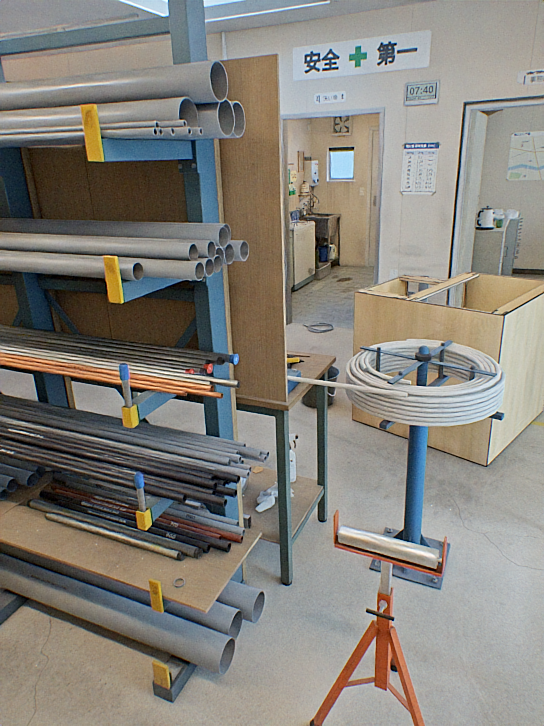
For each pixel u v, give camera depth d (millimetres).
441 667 1921
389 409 1916
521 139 7184
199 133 1267
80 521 2051
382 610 1537
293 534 2289
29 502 2176
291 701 1820
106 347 1886
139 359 1770
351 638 2041
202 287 1749
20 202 2027
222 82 1358
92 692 1880
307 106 4966
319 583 2301
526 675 1887
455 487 2917
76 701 1853
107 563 1870
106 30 1660
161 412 3900
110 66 5672
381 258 5136
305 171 8164
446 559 2400
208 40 5152
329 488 2944
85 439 1969
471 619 2108
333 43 4701
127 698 1853
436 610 2152
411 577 2304
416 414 1875
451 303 4995
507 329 2859
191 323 1905
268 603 2209
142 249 1425
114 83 1391
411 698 1576
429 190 4761
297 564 2410
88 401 4126
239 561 1853
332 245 8464
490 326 2845
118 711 1813
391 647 1592
